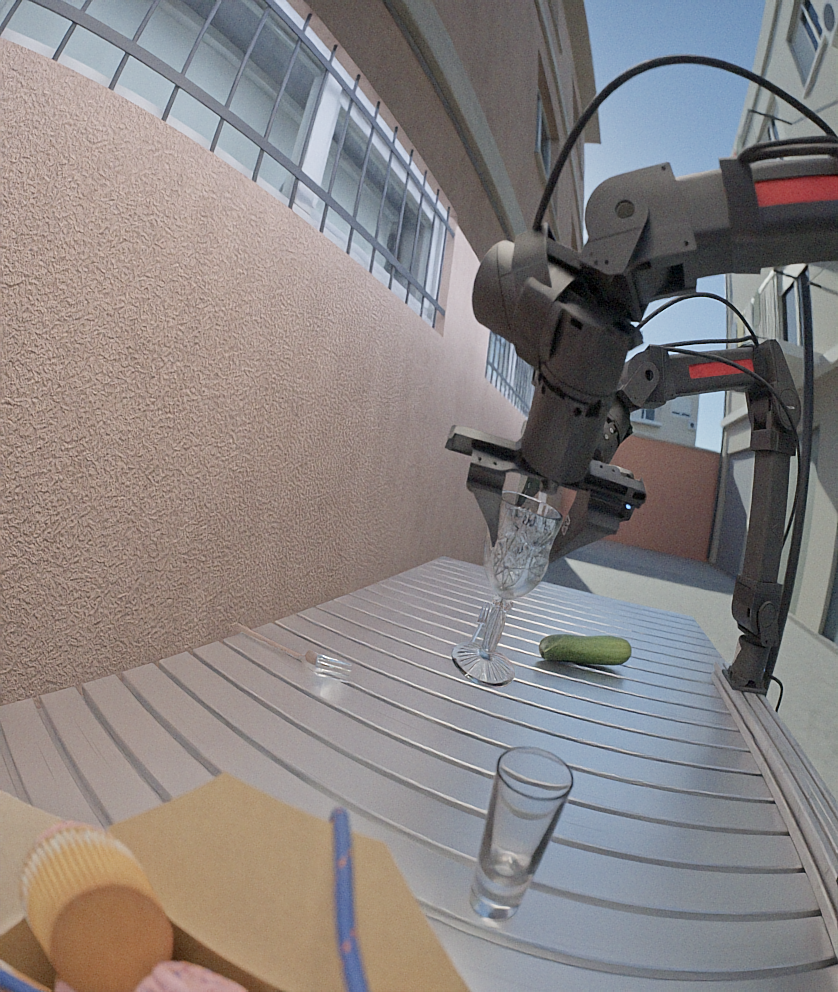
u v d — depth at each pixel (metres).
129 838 0.126
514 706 0.492
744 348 0.459
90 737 0.258
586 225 0.228
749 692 0.464
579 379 0.248
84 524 0.518
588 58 5.440
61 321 0.428
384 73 0.984
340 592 1.259
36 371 0.406
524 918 0.202
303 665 0.491
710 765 0.357
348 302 1.079
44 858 0.074
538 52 2.877
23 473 0.409
